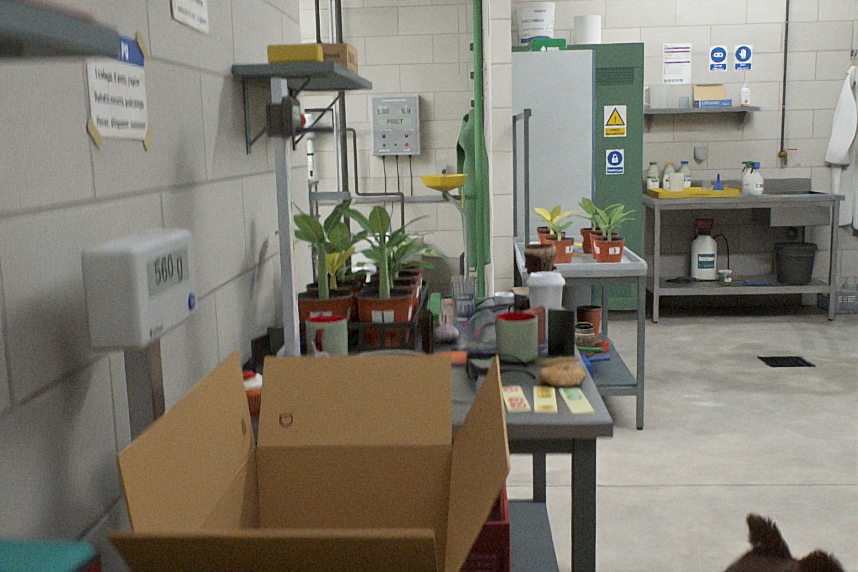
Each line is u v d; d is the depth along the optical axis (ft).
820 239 21.983
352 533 2.663
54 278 3.525
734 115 21.606
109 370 4.036
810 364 16.668
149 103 4.594
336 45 7.703
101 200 3.982
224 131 5.970
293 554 2.767
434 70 21.807
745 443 12.546
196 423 3.759
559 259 13.347
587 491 5.107
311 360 4.730
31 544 2.039
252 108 6.739
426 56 21.762
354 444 4.540
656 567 9.037
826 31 21.176
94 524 3.851
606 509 10.465
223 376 4.204
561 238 13.683
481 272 16.604
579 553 5.172
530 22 20.324
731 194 20.037
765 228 22.010
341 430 4.572
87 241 3.831
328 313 6.751
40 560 1.958
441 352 6.511
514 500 9.021
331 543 2.704
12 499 3.179
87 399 3.804
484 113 21.913
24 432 3.271
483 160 17.595
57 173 3.566
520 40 20.616
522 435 4.988
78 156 3.758
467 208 17.745
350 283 7.577
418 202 22.359
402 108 21.524
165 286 3.607
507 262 14.568
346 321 6.435
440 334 6.899
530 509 8.786
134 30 4.407
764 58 21.352
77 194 3.742
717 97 21.418
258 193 6.880
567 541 9.668
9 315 3.180
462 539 3.117
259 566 2.837
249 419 4.524
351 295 6.879
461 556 3.000
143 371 3.666
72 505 3.646
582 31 20.513
